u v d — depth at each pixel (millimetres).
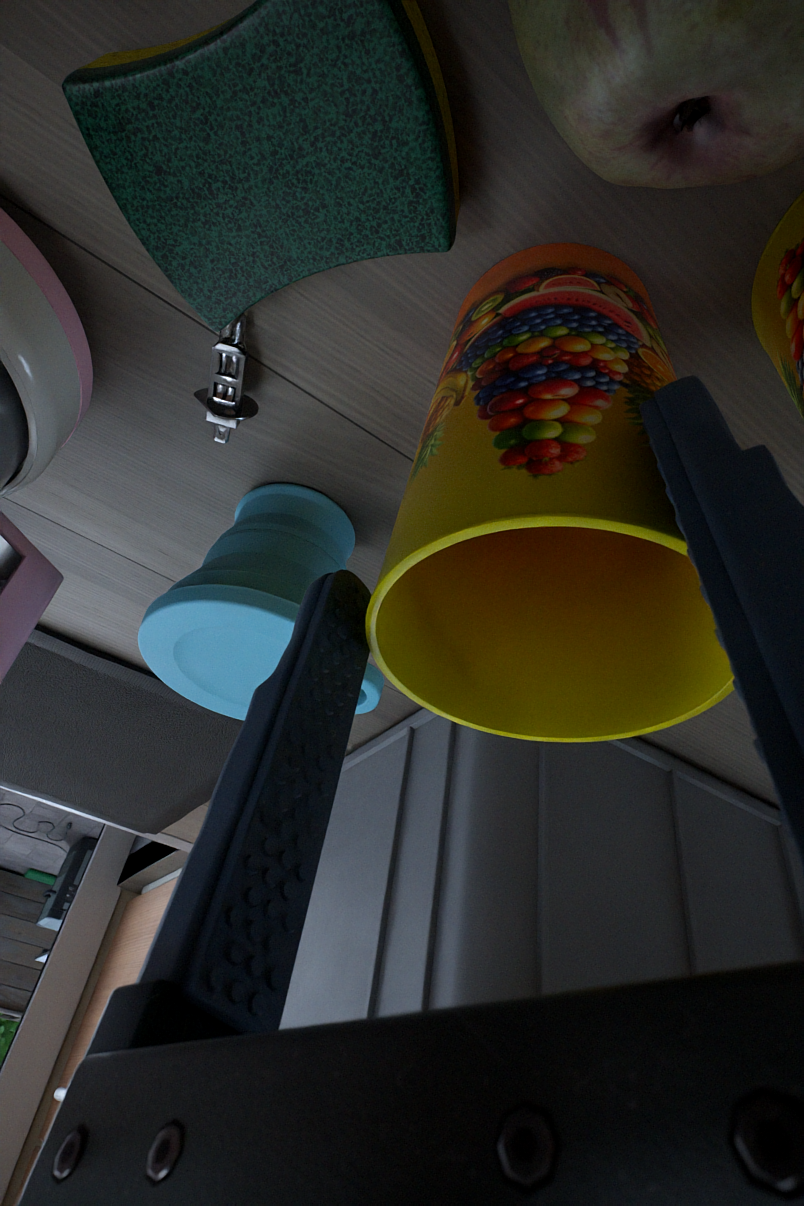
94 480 311
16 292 208
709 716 379
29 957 4586
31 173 209
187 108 165
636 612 181
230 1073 62
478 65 171
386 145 164
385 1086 52
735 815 416
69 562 364
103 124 170
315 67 154
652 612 176
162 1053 70
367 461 277
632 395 145
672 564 176
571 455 127
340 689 144
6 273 206
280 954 103
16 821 3818
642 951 325
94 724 507
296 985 394
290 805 118
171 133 169
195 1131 60
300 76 156
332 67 154
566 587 199
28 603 264
